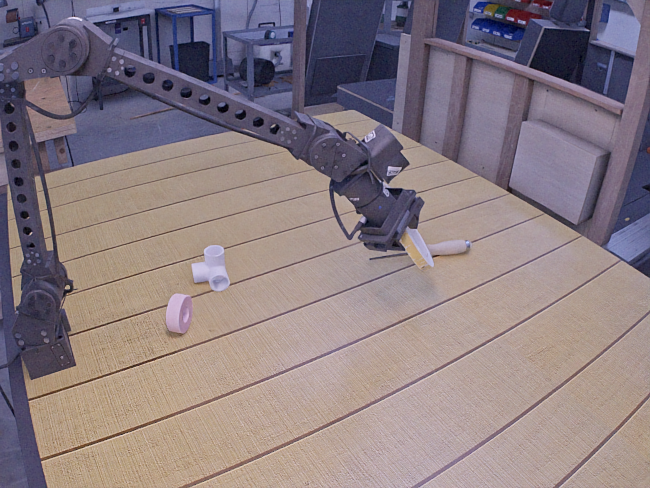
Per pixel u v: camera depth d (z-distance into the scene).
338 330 0.924
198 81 0.654
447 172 1.519
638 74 1.246
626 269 1.115
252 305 0.973
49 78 2.240
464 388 0.810
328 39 2.942
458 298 1.012
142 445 0.688
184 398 0.772
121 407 0.744
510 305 0.996
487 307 0.990
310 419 0.752
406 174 1.492
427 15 1.924
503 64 1.669
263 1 5.367
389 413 0.766
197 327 0.913
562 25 2.467
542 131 1.553
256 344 0.885
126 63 0.594
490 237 1.214
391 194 0.865
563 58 2.611
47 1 4.103
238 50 5.521
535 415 0.758
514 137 1.738
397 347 0.891
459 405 0.780
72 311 0.925
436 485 0.655
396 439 0.724
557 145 1.517
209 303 0.972
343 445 0.713
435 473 0.672
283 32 3.474
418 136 2.226
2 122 0.577
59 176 1.426
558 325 0.945
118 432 0.702
